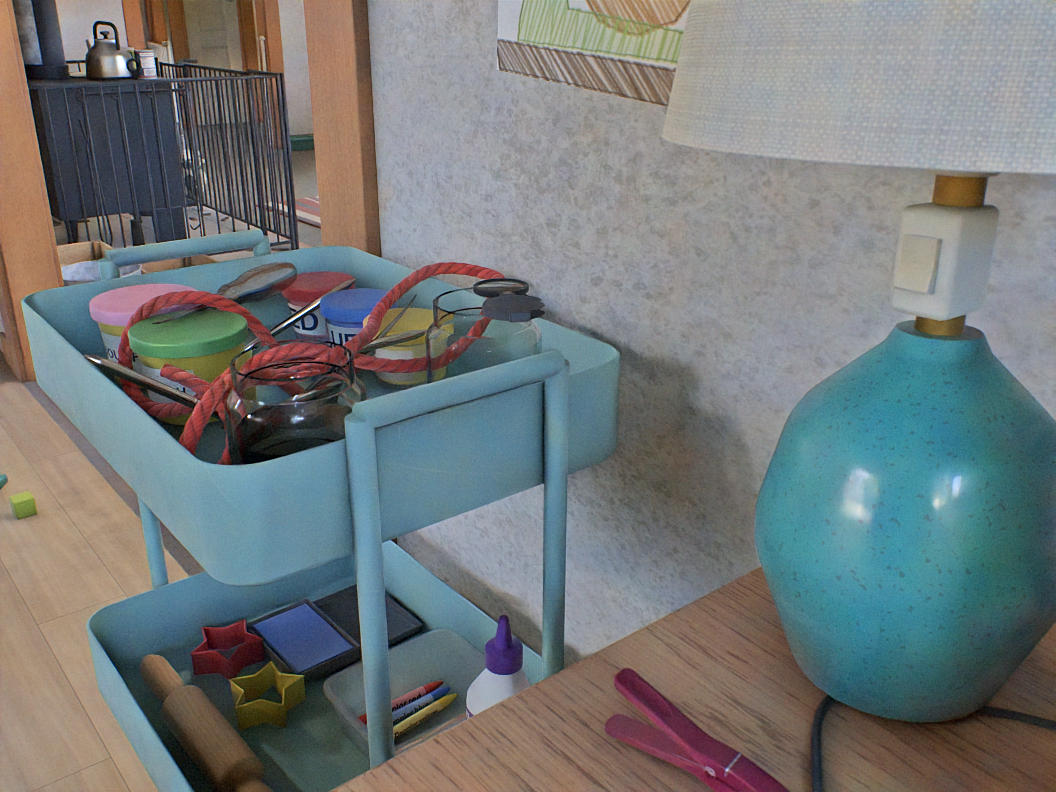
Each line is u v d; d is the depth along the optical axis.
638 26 0.663
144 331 0.717
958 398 0.353
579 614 0.884
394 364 0.720
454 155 0.869
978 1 0.252
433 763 0.371
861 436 0.358
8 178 2.565
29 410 2.566
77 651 1.622
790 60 0.283
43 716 1.476
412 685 0.930
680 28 0.635
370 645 0.574
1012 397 0.358
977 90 0.254
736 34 0.302
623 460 0.784
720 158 0.635
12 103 2.520
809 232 0.595
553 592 0.663
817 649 0.388
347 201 1.007
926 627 0.349
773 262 0.622
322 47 0.973
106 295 0.803
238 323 0.736
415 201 0.938
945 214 0.345
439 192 0.902
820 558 0.364
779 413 0.647
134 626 0.949
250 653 0.951
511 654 0.734
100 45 3.875
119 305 0.777
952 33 0.255
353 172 0.983
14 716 1.475
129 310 0.765
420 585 1.003
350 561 1.089
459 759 0.373
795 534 0.375
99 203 3.945
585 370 0.639
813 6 0.276
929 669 0.362
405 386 0.805
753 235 0.629
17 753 1.403
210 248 0.888
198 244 0.881
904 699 0.377
